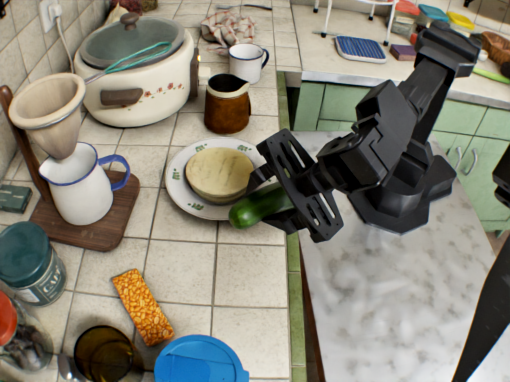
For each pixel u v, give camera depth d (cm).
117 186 60.0
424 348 63.5
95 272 53.7
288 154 48.3
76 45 93.5
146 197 64.3
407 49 109.9
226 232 61.0
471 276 74.6
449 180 87.4
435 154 100.6
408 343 64.2
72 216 54.7
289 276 56.6
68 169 59.2
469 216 86.3
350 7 132.5
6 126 63.9
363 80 101.5
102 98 63.3
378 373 60.2
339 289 71.6
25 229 47.0
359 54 105.6
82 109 79.3
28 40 67.1
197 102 82.9
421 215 84.2
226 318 51.3
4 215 58.3
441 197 89.1
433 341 64.4
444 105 111.0
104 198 57.0
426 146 72.8
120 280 51.9
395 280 73.5
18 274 42.2
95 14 102.9
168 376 33.2
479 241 81.3
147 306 49.8
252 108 82.7
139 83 65.0
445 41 51.7
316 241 49.3
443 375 59.5
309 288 71.4
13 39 60.9
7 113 44.7
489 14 128.9
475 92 103.5
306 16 124.9
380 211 83.7
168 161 70.3
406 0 121.6
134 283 51.9
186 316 50.9
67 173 59.6
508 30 133.3
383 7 131.6
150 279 54.1
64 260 54.3
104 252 56.2
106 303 50.6
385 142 39.3
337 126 118.7
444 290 72.2
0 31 55.3
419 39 52.0
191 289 53.8
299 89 109.4
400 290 72.0
